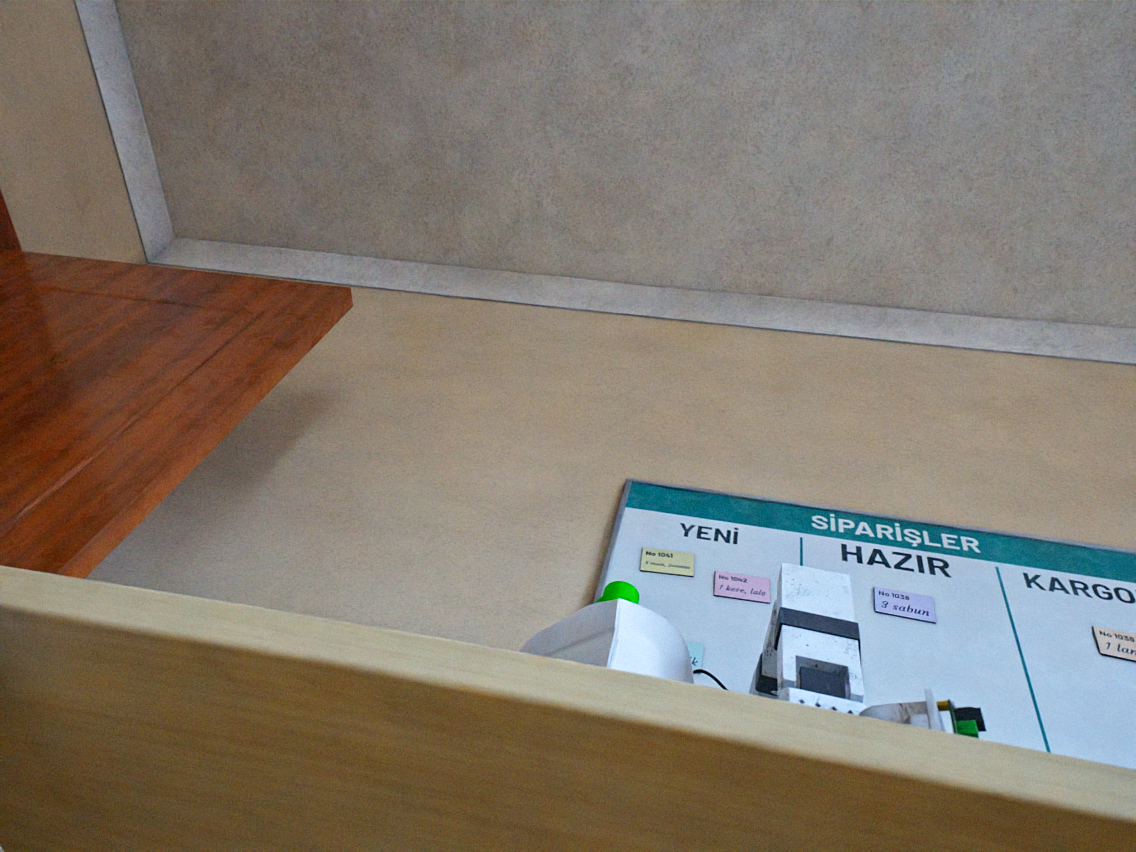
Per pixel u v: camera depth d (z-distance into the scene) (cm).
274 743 49.8
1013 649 130.0
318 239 237.7
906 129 191.9
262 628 47.1
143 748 52.9
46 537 115.6
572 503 159.1
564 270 226.5
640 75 197.8
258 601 138.6
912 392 191.9
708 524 152.6
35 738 54.8
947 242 202.3
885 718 51.5
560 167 212.6
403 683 44.7
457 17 200.1
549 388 192.6
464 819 49.6
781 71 191.2
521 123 209.2
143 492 124.2
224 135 227.9
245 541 150.3
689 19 189.8
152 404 141.7
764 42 189.0
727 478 165.7
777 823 43.8
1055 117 184.9
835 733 41.8
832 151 197.4
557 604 138.1
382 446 173.9
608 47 196.2
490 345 209.0
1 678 52.1
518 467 168.2
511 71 203.5
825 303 215.4
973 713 50.5
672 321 219.9
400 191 225.1
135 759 53.7
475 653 45.6
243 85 219.8
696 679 124.5
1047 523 155.7
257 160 229.5
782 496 161.3
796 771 41.6
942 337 210.2
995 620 134.7
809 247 209.6
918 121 190.6
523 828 48.8
